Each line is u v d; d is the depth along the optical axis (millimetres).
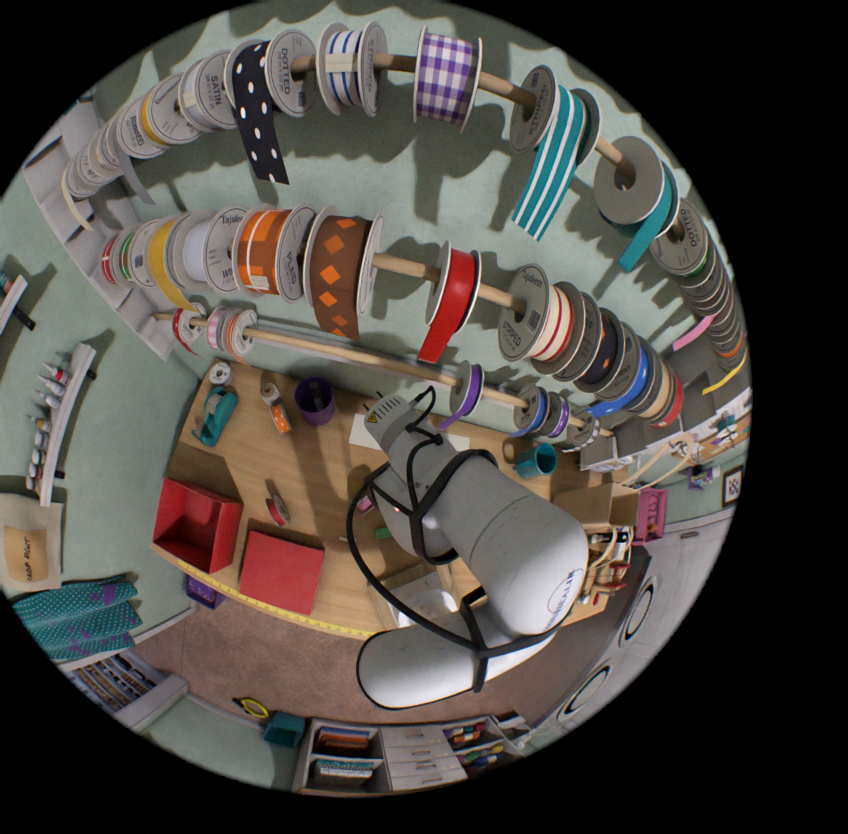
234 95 52
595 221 115
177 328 341
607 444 293
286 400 633
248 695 720
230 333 333
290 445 590
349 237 160
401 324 367
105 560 435
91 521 413
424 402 587
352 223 163
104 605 312
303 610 410
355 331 227
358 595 455
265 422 610
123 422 579
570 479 548
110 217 179
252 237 165
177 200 213
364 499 489
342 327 226
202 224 178
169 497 449
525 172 118
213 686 705
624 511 336
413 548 201
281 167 103
